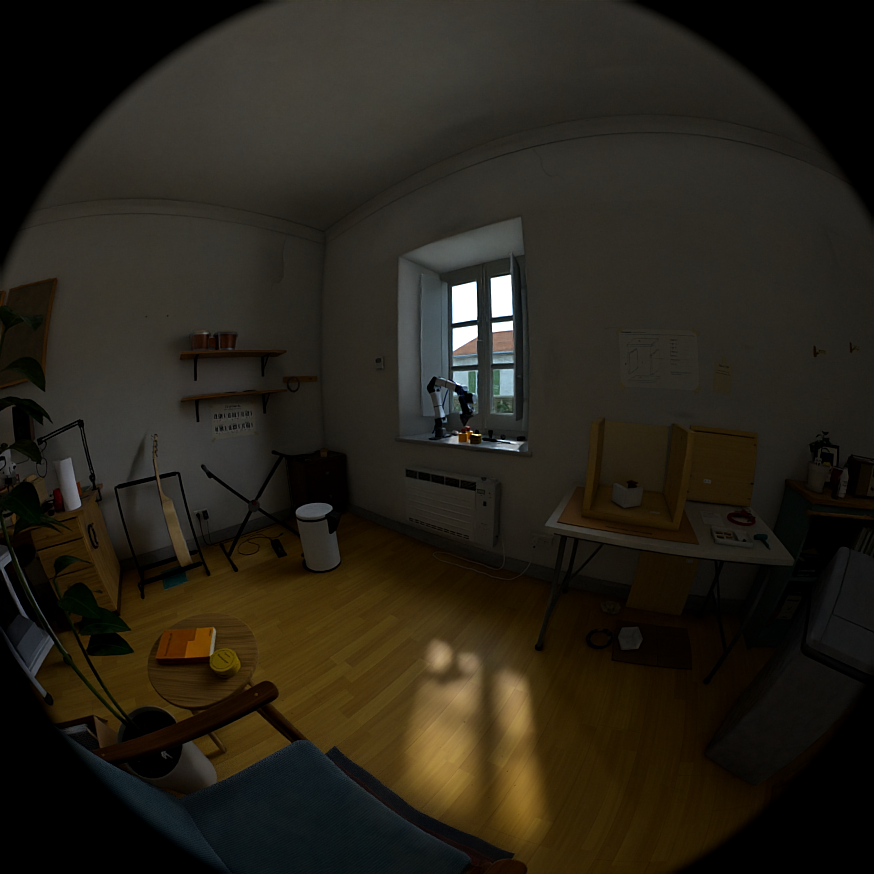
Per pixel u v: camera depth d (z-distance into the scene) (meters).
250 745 0.468
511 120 0.951
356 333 2.282
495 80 0.622
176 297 1.356
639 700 0.681
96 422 0.957
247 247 1.742
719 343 0.900
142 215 0.793
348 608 1.394
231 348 1.737
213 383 1.800
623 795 0.299
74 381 0.736
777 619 0.632
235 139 0.705
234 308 1.820
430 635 1.230
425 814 0.352
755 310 0.728
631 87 0.411
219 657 0.453
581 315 1.288
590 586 1.465
